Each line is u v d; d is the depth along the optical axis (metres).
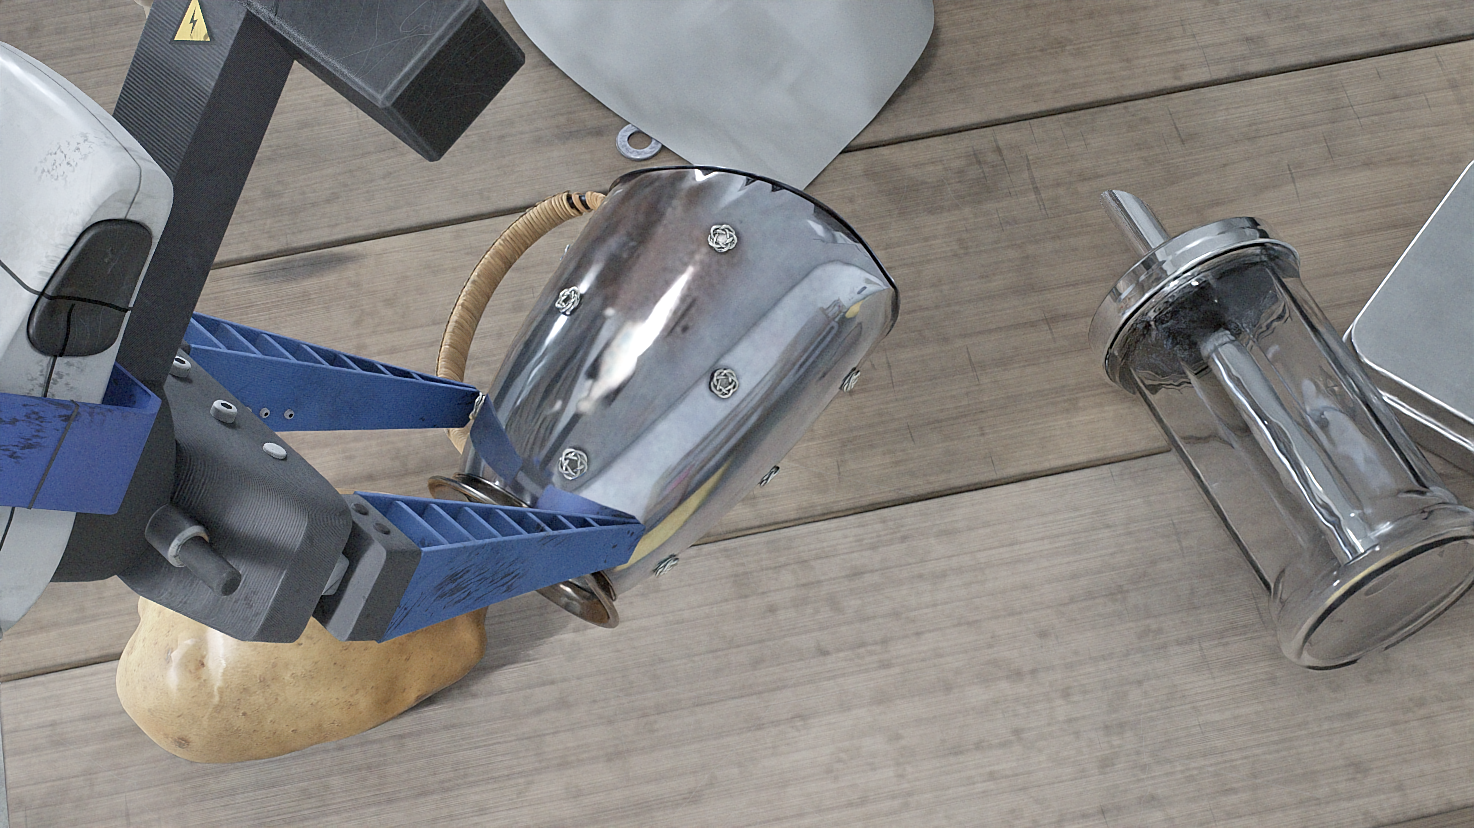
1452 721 0.842
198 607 0.596
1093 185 0.957
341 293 0.936
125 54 0.996
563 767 0.837
